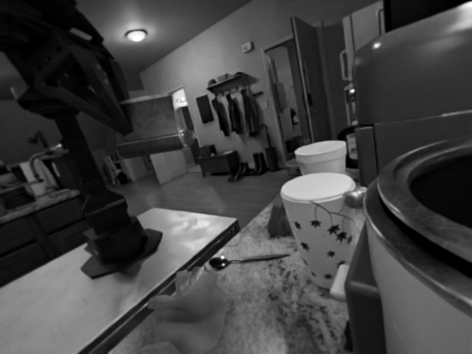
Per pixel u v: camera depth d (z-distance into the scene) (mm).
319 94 3067
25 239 1435
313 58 2936
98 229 586
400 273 104
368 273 151
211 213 2969
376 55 361
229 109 4292
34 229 1484
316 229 251
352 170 670
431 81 331
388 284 119
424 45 323
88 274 550
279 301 288
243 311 287
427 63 327
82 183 542
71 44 191
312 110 2812
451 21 304
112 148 8210
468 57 302
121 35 3546
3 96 4942
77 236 1657
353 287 146
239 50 3903
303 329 245
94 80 194
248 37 3726
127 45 3964
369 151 412
